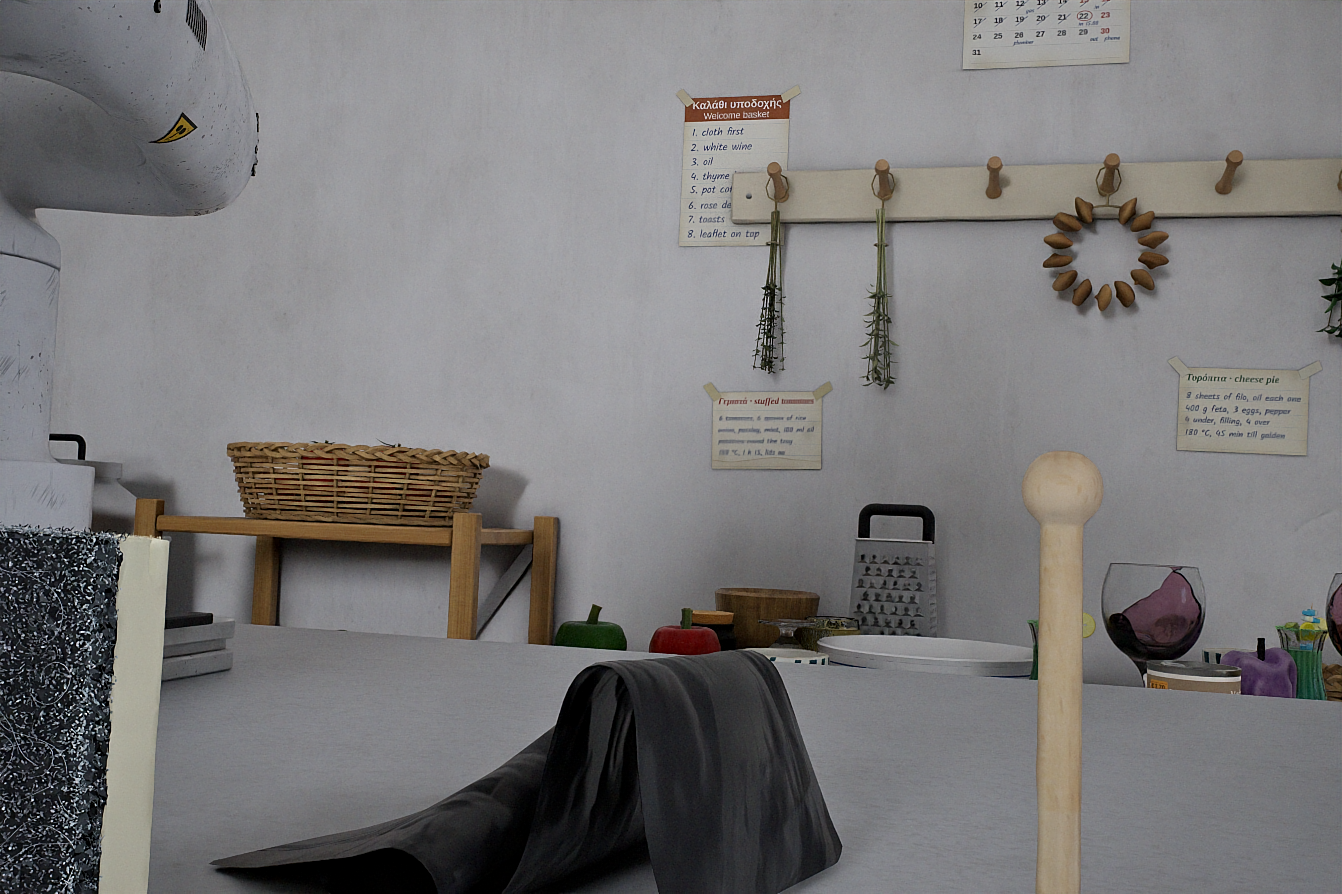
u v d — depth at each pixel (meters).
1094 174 1.612
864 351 1.684
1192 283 1.591
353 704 0.616
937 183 1.659
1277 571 1.548
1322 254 1.557
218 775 0.443
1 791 0.191
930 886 0.344
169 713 0.567
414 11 1.874
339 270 1.877
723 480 1.720
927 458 1.656
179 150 0.535
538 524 1.749
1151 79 1.618
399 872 0.304
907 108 1.690
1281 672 1.142
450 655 0.844
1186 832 0.421
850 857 0.370
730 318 1.731
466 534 1.475
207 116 0.534
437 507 1.590
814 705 0.683
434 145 1.853
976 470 1.641
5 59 0.434
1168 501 1.582
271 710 0.587
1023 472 1.626
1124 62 1.625
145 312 1.953
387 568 1.830
